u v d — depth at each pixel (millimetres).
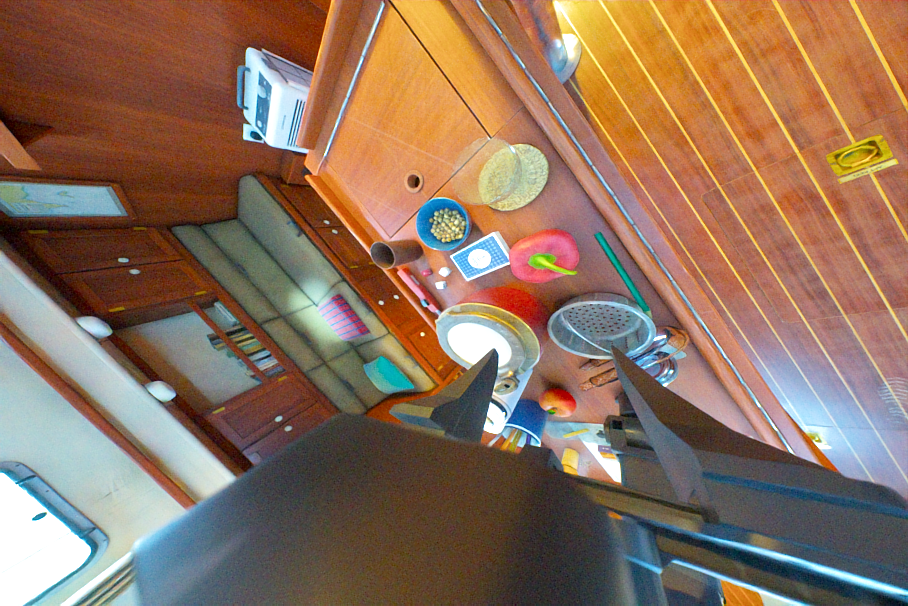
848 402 723
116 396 770
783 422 289
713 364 259
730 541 50
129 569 584
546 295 349
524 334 301
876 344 634
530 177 276
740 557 57
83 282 1037
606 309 313
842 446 787
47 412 671
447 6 240
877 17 431
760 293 700
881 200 522
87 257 1080
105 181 960
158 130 885
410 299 486
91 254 1092
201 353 1364
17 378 667
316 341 1522
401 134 337
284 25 771
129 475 711
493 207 318
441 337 372
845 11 443
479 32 218
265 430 1198
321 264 1299
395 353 1364
